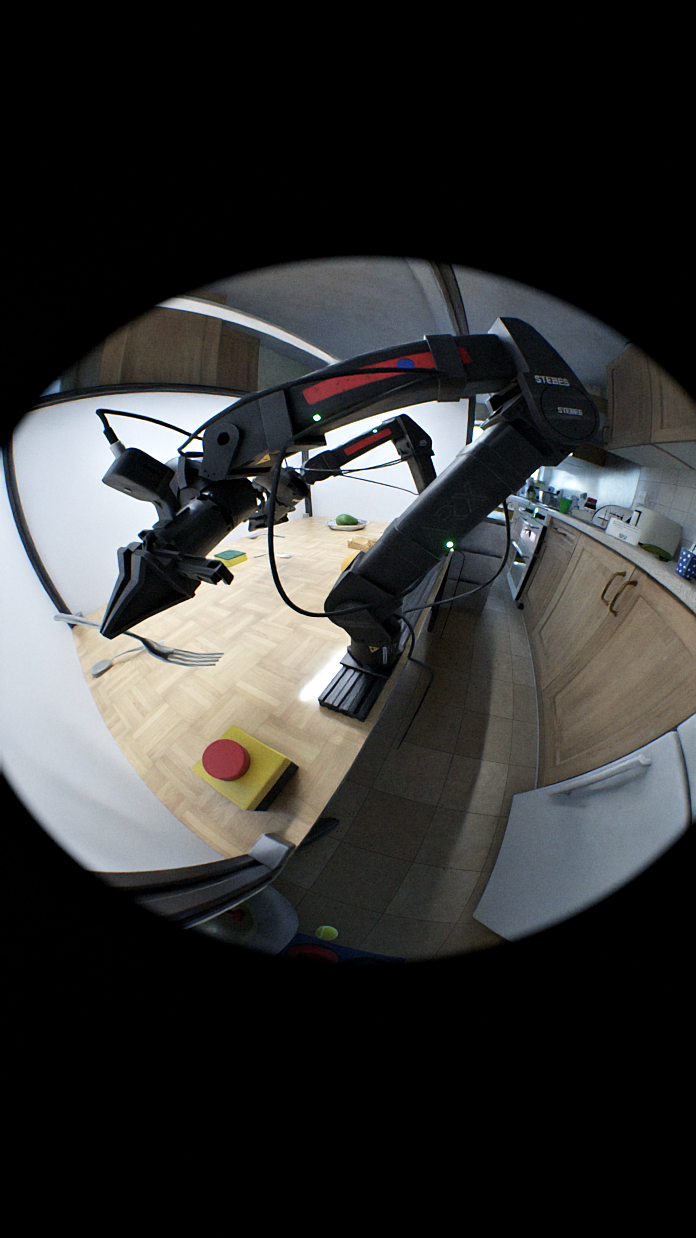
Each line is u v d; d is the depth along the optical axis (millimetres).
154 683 265
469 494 145
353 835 486
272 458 171
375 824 525
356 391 104
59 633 232
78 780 51
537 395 73
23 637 90
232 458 137
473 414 627
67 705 117
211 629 385
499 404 128
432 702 984
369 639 238
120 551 124
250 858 88
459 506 153
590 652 573
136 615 135
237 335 421
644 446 369
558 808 304
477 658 1218
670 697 200
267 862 89
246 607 450
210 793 152
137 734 187
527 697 962
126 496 417
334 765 201
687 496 325
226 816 134
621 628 445
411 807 578
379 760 750
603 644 516
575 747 448
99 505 349
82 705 155
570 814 252
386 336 750
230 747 145
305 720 248
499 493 140
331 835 483
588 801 235
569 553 865
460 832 470
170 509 132
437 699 997
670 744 131
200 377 398
